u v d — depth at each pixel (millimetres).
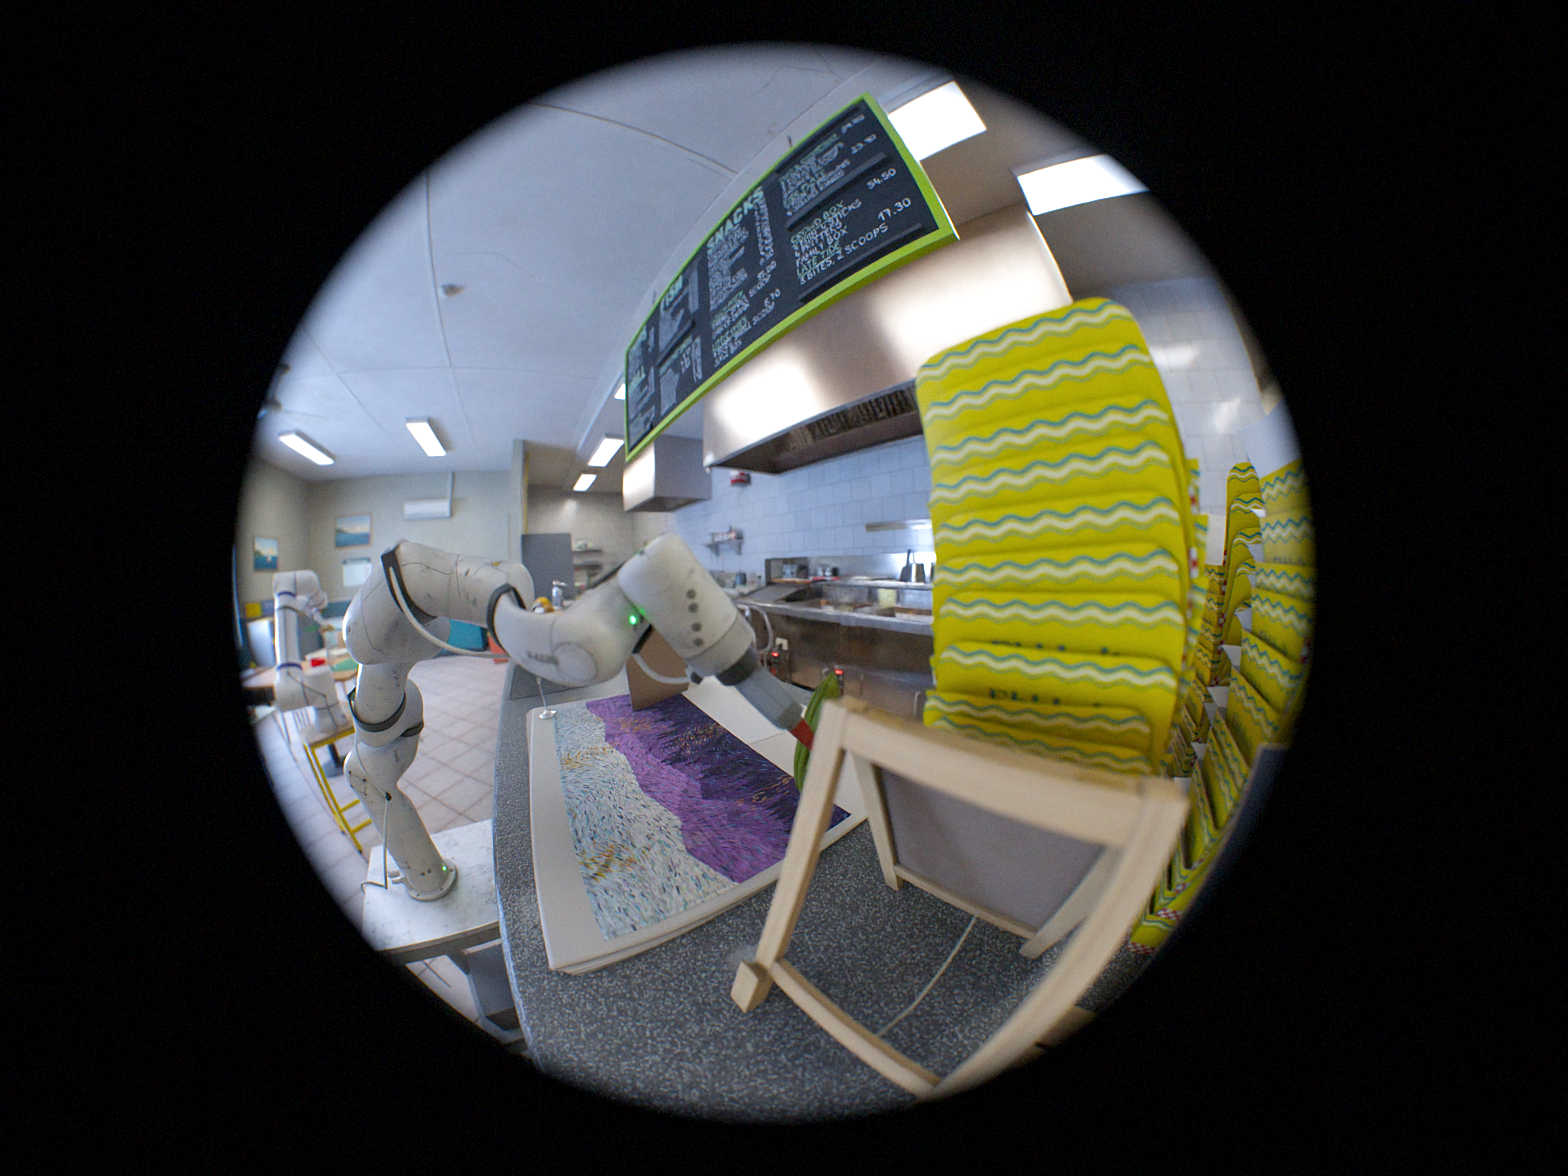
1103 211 520
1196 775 137
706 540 4856
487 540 4608
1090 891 95
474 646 4125
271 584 1351
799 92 427
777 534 3656
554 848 330
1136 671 133
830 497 3048
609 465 5180
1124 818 69
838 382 1745
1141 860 55
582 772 526
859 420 2502
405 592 227
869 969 191
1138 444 122
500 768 496
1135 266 721
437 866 298
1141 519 129
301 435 1222
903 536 2521
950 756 137
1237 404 588
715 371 1171
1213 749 124
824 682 399
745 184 928
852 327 1608
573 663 253
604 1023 117
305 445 1356
